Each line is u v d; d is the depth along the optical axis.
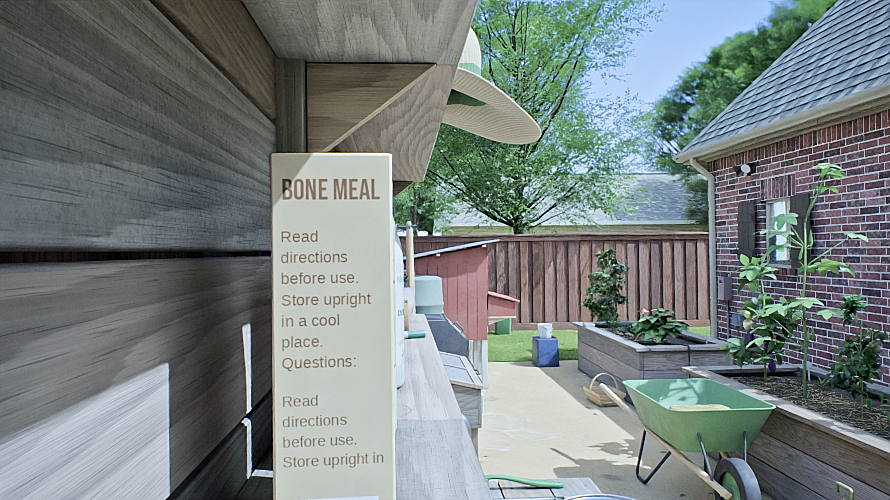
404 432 0.614
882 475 3.078
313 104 0.647
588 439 5.285
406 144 1.156
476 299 7.246
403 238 12.215
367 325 0.326
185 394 0.361
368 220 0.327
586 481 1.800
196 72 0.388
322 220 0.324
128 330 0.287
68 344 0.235
